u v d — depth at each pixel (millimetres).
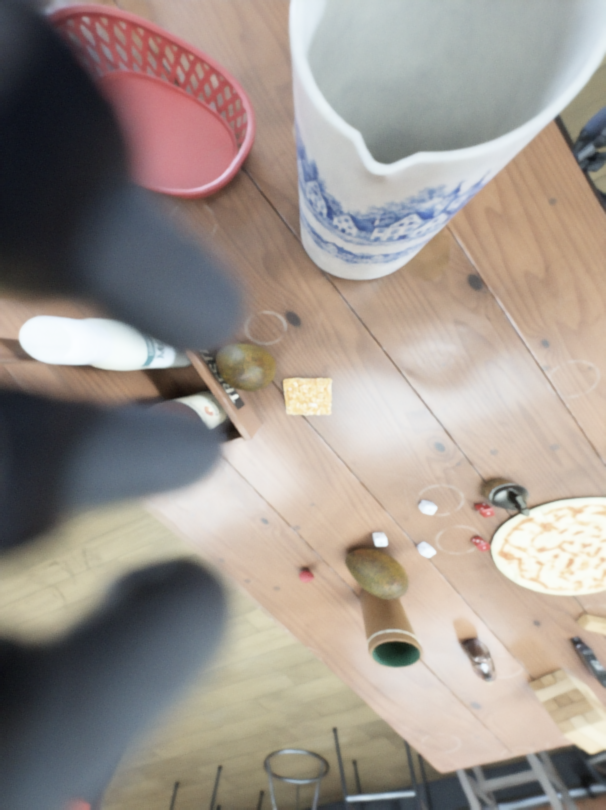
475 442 407
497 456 411
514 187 325
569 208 328
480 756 581
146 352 260
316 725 1677
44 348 189
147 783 1909
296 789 1768
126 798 1966
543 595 470
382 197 176
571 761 1596
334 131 144
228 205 344
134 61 302
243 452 428
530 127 137
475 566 462
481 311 361
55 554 1436
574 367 374
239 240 353
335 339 379
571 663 505
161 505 460
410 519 445
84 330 197
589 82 863
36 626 1575
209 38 304
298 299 368
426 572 469
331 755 1742
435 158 142
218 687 1633
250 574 488
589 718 446
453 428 403
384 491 434
